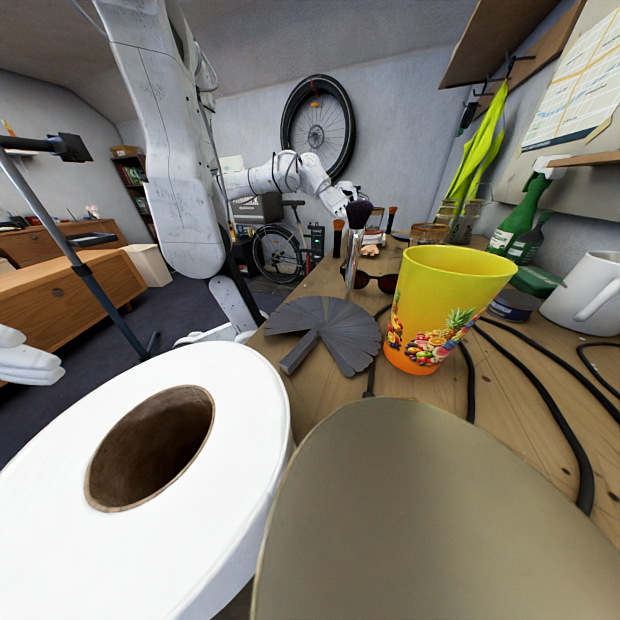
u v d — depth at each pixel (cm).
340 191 59.8
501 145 71.0
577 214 34.4
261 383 9.7
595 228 33.8
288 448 8.1
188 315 180.4
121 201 249.9
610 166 30.6
